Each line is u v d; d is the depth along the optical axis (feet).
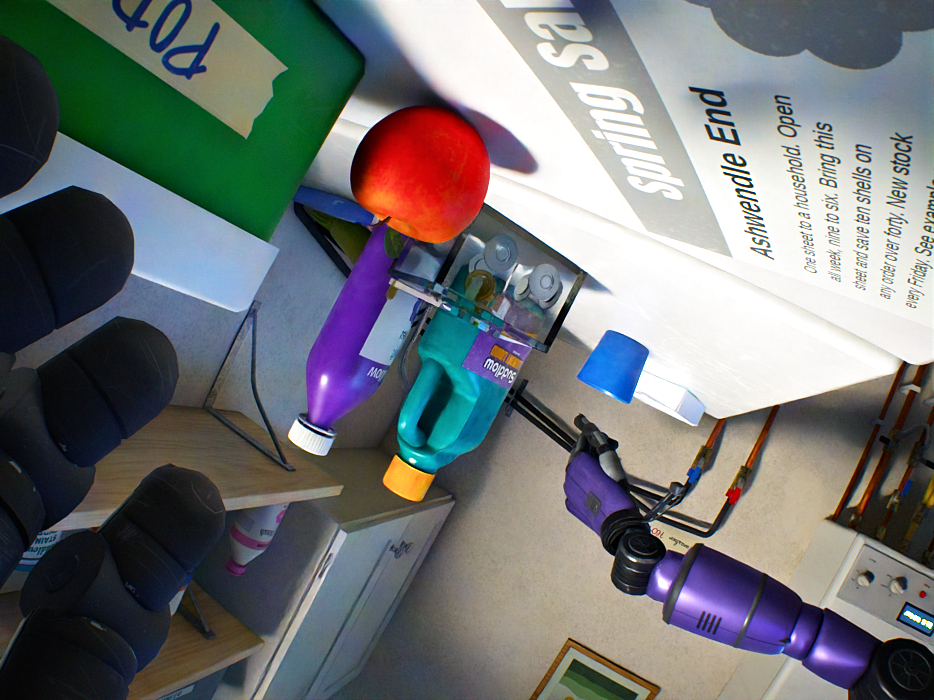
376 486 4.596
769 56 0.371
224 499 2.313
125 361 0.371
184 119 0.583
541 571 5.289
